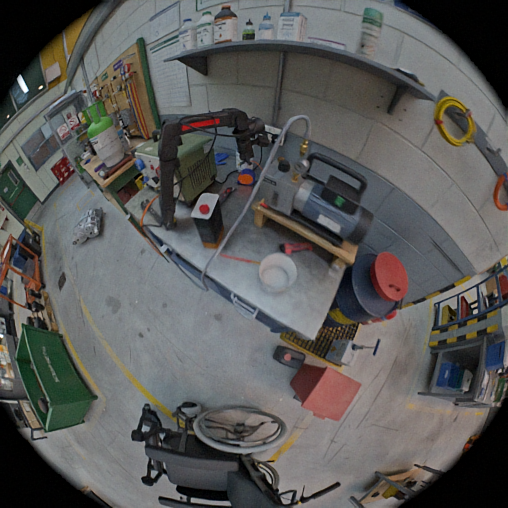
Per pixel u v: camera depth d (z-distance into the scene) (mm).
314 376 816
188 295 1400
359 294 714
